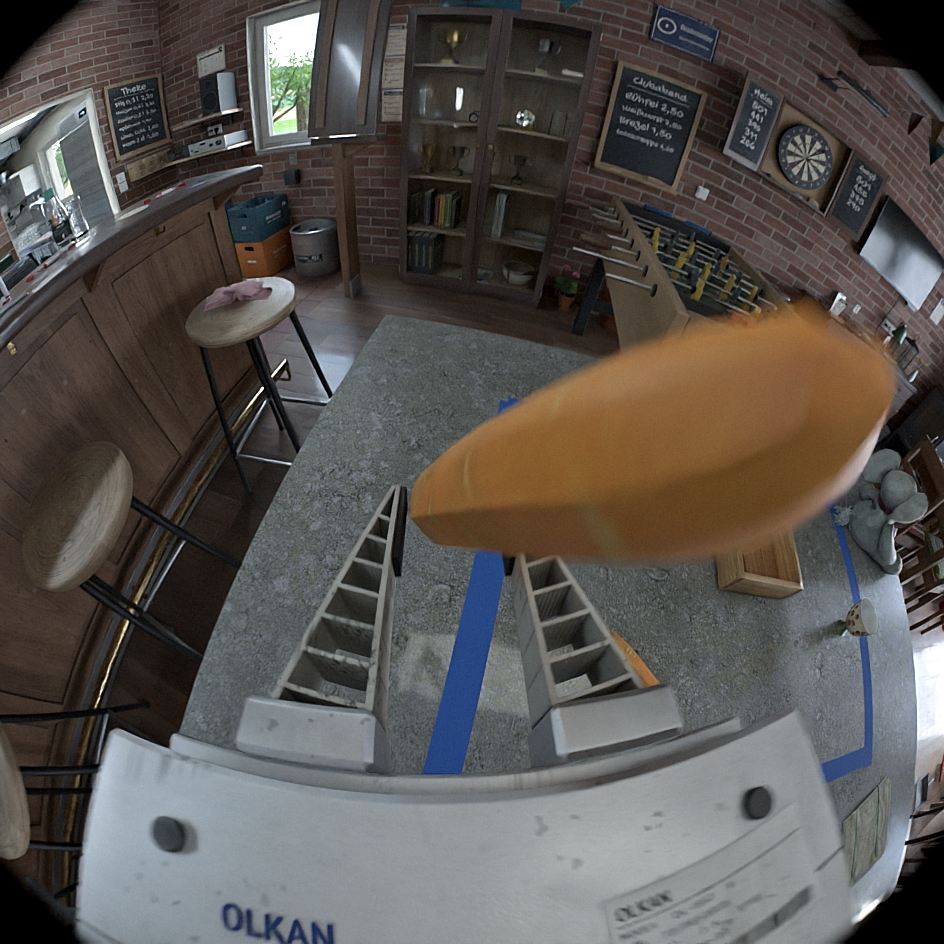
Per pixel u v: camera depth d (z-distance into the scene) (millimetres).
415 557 422
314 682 75
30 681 449
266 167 1961
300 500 449
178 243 825
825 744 269
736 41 647
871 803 167
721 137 1220
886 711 270
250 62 1206
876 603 404
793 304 1861
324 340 1960
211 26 838
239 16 834
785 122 914
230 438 1103
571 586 89
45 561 366
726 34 640
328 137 1359
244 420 1300
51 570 361
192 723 271
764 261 1733
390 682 337
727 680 348
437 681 343
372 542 102
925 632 1020
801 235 1449
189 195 620
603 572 430
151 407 952
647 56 977
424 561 420
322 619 78
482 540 56
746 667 356
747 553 448
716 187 1496
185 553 1166
